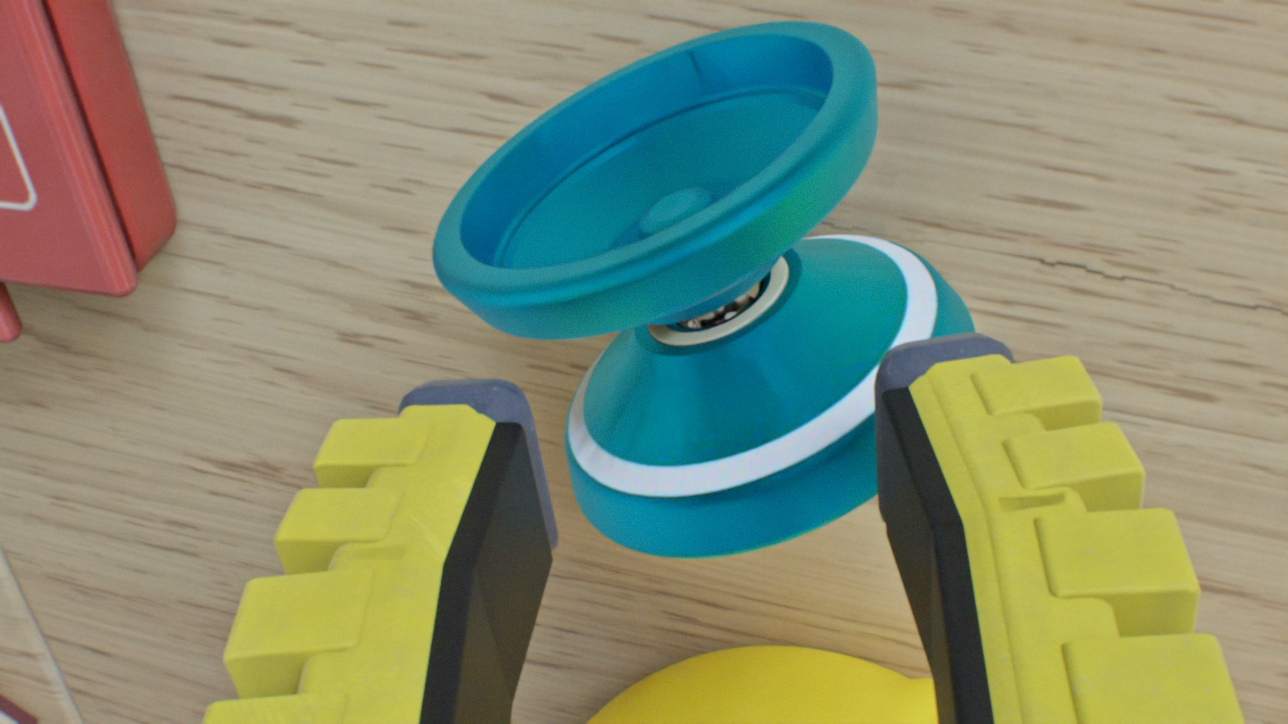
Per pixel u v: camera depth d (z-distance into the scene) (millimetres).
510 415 135
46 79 190
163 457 273
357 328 233
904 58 173
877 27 172
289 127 209
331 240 222
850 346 159
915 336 160
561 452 239
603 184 179
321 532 120
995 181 181
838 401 155
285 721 102
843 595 242
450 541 120
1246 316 183
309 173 214
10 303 231
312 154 211
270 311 237
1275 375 187
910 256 175
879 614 243
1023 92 172
